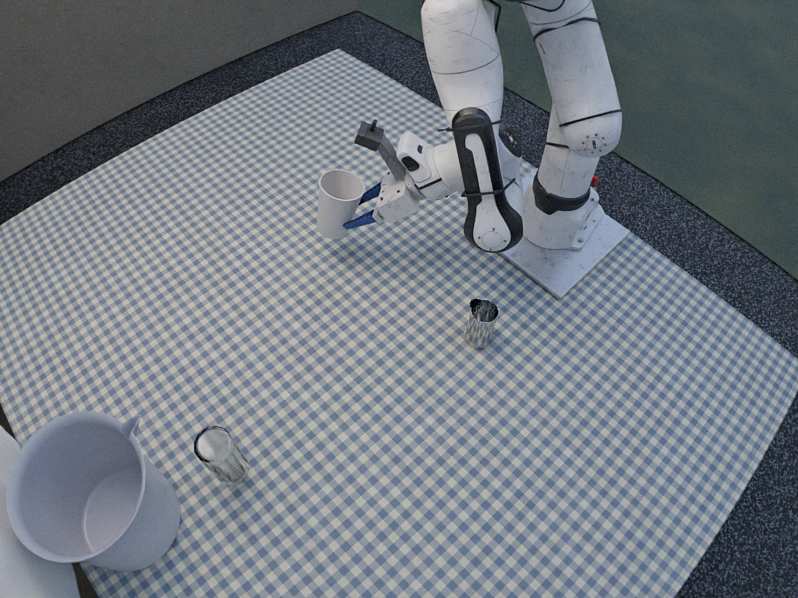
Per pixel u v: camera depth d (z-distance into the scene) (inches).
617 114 33.08
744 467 34.85
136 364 38.74
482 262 45.17
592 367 39.59
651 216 88.36
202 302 42.16
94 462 31.74
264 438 35.86
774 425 36.72
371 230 46.94
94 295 42.29
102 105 97.42
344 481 34.34
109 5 85.29
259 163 51.84
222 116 56.38
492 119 30.54
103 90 95.54
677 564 31.11
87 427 28.79
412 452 35.61
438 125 55.86
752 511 59.24
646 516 33.06
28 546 23.51
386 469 34.89
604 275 44.73
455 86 30.06
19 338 39.61
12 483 25.48
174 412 36.67
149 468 28.53
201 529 32.09
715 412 37.44
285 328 40.97
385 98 58.55
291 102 57.89
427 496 33.90
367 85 60.03
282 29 116.65
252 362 39.20
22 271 43.62
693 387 38.66
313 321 41.40
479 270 44.66
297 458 35.13
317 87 59.67
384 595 30.26
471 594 30.37
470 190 32.89
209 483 33.87
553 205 42.16
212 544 31.58
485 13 28.08
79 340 39.75
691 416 37.27
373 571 31.08
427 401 37.79
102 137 98.14
